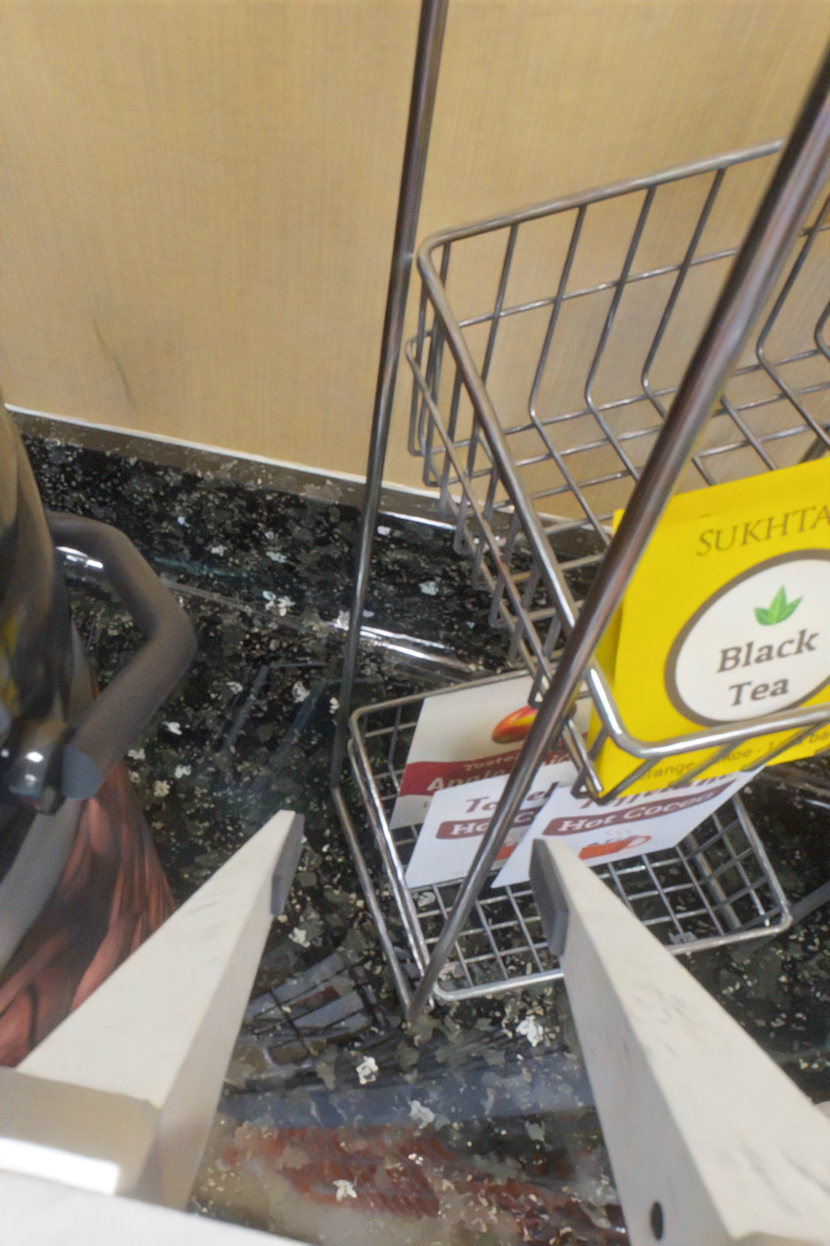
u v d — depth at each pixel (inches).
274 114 12.72
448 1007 16.85
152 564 22.61
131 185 14.65
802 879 16.76
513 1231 15.07
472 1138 15.80
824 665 7.40
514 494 7.58
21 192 15.69
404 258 8.34
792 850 17.02
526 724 14.28
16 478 4.78
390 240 13.57
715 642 7.20
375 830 16.87
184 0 11.96
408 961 17.36
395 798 18.91
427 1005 16.93
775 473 6.66
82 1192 2.54
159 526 21.08
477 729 14.22
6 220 16.35
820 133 3.61
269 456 18.64
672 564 6.81
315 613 21.37
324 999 17.32
